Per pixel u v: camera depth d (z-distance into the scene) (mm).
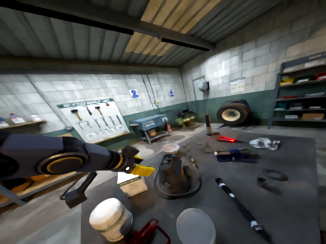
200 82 2976
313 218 286
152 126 2651
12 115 1598
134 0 1165
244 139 785
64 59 1896
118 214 307
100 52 1946
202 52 2820
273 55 1985
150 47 2104
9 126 1513
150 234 318
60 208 1284
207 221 271
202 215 287
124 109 2683
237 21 1918
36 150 97
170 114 3673
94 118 2305
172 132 3475
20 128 1723
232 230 293
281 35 1815
